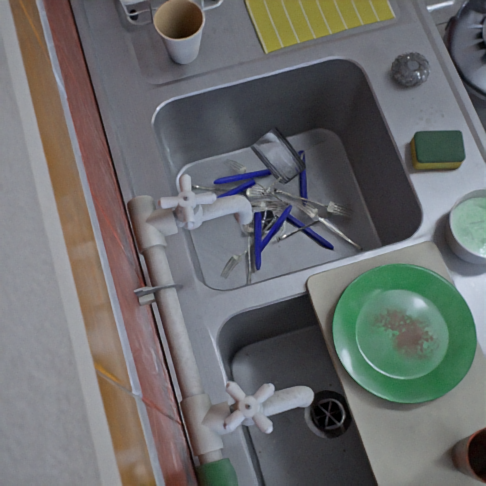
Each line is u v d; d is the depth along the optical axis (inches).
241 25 48.15
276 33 47.88
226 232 53.13
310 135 55.72
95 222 24.12
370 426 38.91
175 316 32.16
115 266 26.50
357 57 47.10
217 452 30.34
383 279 41.08
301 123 54.36
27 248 13.68
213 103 48.09
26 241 13.78
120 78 46.68
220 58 47.36
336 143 55.48
